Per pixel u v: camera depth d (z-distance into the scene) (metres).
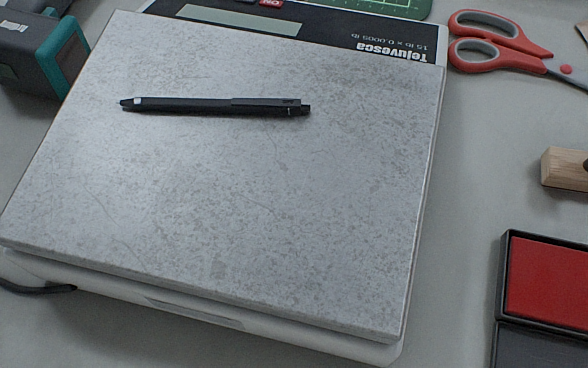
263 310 0.313
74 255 0.321
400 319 0.298
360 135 0.355
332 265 0.314
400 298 0.303
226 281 0.311
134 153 0.353
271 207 0.332
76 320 0.391
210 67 0.385
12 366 0.377
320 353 0.375
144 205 0.335
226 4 0.474
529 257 0.389
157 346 0.381
